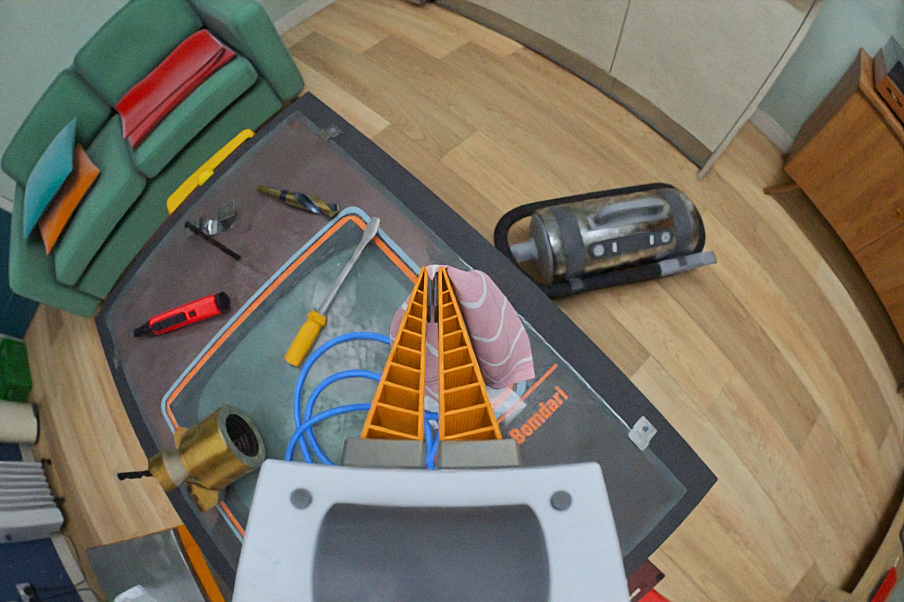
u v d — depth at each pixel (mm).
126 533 1024
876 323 876
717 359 971
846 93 518
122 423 1143
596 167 1168
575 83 1271
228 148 802
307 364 432
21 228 774
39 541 854
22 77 618
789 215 1043
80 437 1155
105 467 1105
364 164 508
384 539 68
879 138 457
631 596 373
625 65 1002
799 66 760
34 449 1180
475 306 245
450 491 92
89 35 789
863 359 860
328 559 63
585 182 1158
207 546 398
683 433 935
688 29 703
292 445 406
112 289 1309
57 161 737
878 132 449
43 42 604
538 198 1161
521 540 68
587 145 1193
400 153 1262
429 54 1390
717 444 909
